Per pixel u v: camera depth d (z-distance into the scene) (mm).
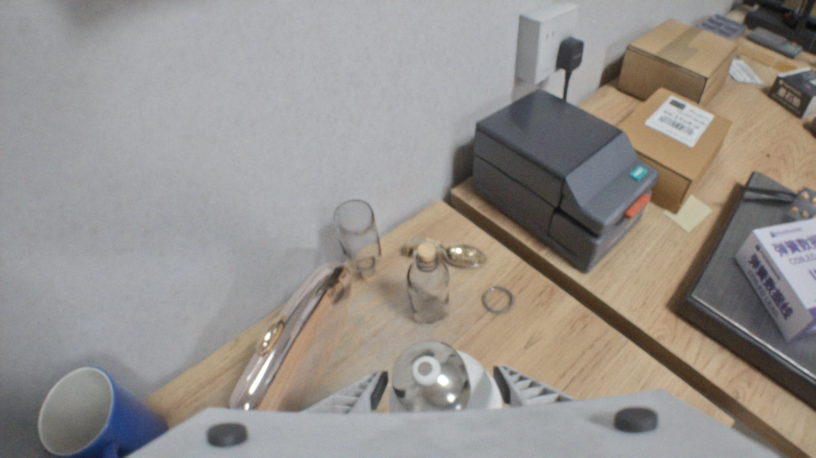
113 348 340
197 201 333
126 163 274
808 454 289
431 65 434
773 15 1045
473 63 477
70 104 226
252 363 304
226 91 301
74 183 252
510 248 536
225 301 412
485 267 470
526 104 495
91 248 283
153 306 352
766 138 603
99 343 326
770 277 352
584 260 441
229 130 321
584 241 426
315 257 472
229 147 329
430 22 400
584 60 655
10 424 291
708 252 458
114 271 307
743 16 1144
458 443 52
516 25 491
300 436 56
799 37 946
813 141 593
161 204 311
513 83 552
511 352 399
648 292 430
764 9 1078
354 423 61
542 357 392
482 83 508
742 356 359
